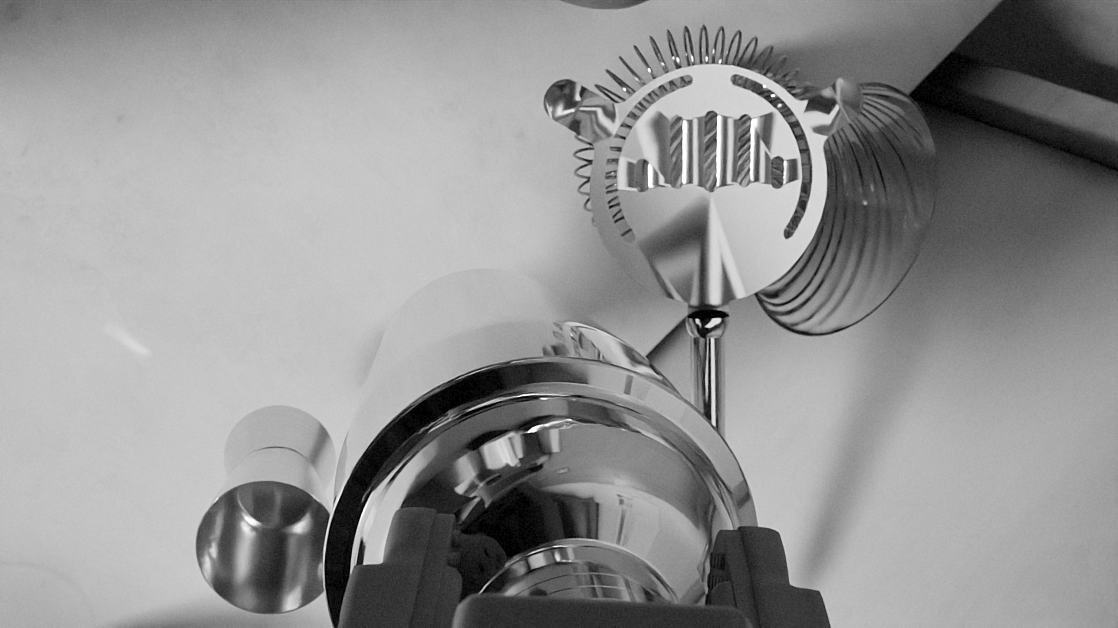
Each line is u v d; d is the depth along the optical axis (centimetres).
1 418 42.2
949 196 59.1
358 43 44.5
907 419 52.5
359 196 46.6
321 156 45.3
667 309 56.2
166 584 47.8
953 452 50.6
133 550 46.6
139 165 41.9
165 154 42.2
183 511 47.1
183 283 44.1
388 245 47.9
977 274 55.6
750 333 59.3
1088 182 56.0
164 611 48.1
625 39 50.3
